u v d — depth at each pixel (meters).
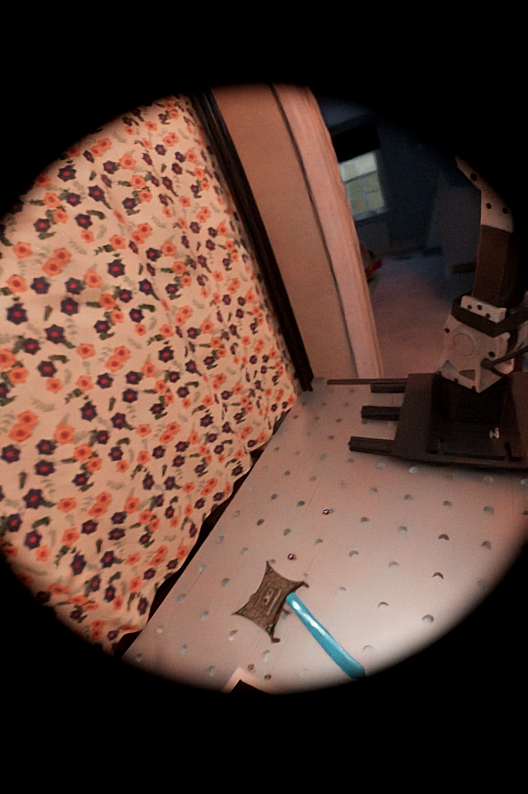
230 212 0.494
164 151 0.370
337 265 1.106
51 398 0.270
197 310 0.429
